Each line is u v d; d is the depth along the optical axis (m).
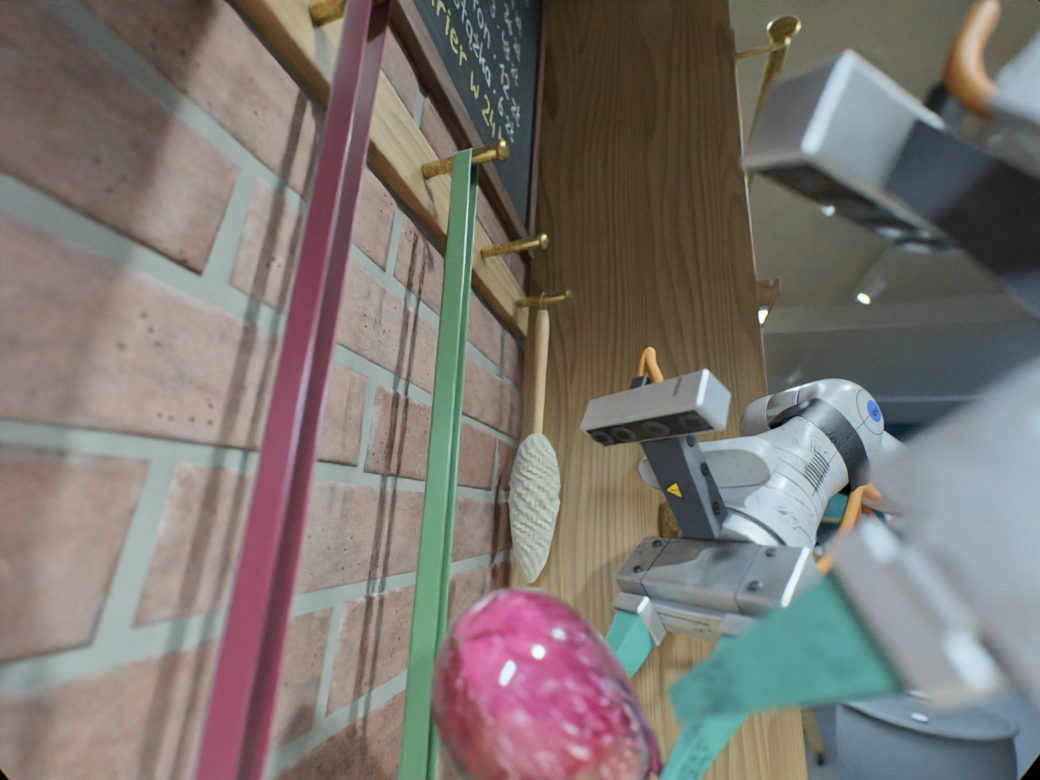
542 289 0.705
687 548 0.287
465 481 0.464
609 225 0.700
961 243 0.110
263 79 0.237
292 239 0.253
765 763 0.461
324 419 0.272
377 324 0.329
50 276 0.151
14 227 0.143
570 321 0.674
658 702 0.504
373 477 0.322
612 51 0.801
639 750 0.176
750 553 0.255
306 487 0.173
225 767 0.137
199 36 0.204
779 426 0.378
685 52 0.750
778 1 1.149
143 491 0.179
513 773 0.148
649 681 0.512
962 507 0.069
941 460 0.073
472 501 0.481
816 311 2.704
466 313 0.329
